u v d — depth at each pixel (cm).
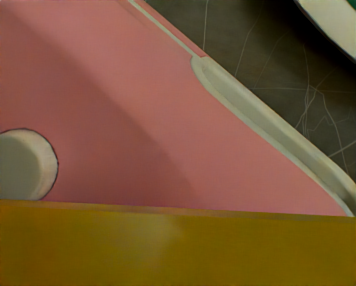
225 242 7.5
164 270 6.9
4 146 13.0
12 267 6.8
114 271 6.9
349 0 22.6
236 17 23.8
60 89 13.1
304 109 24.4
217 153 12.8
